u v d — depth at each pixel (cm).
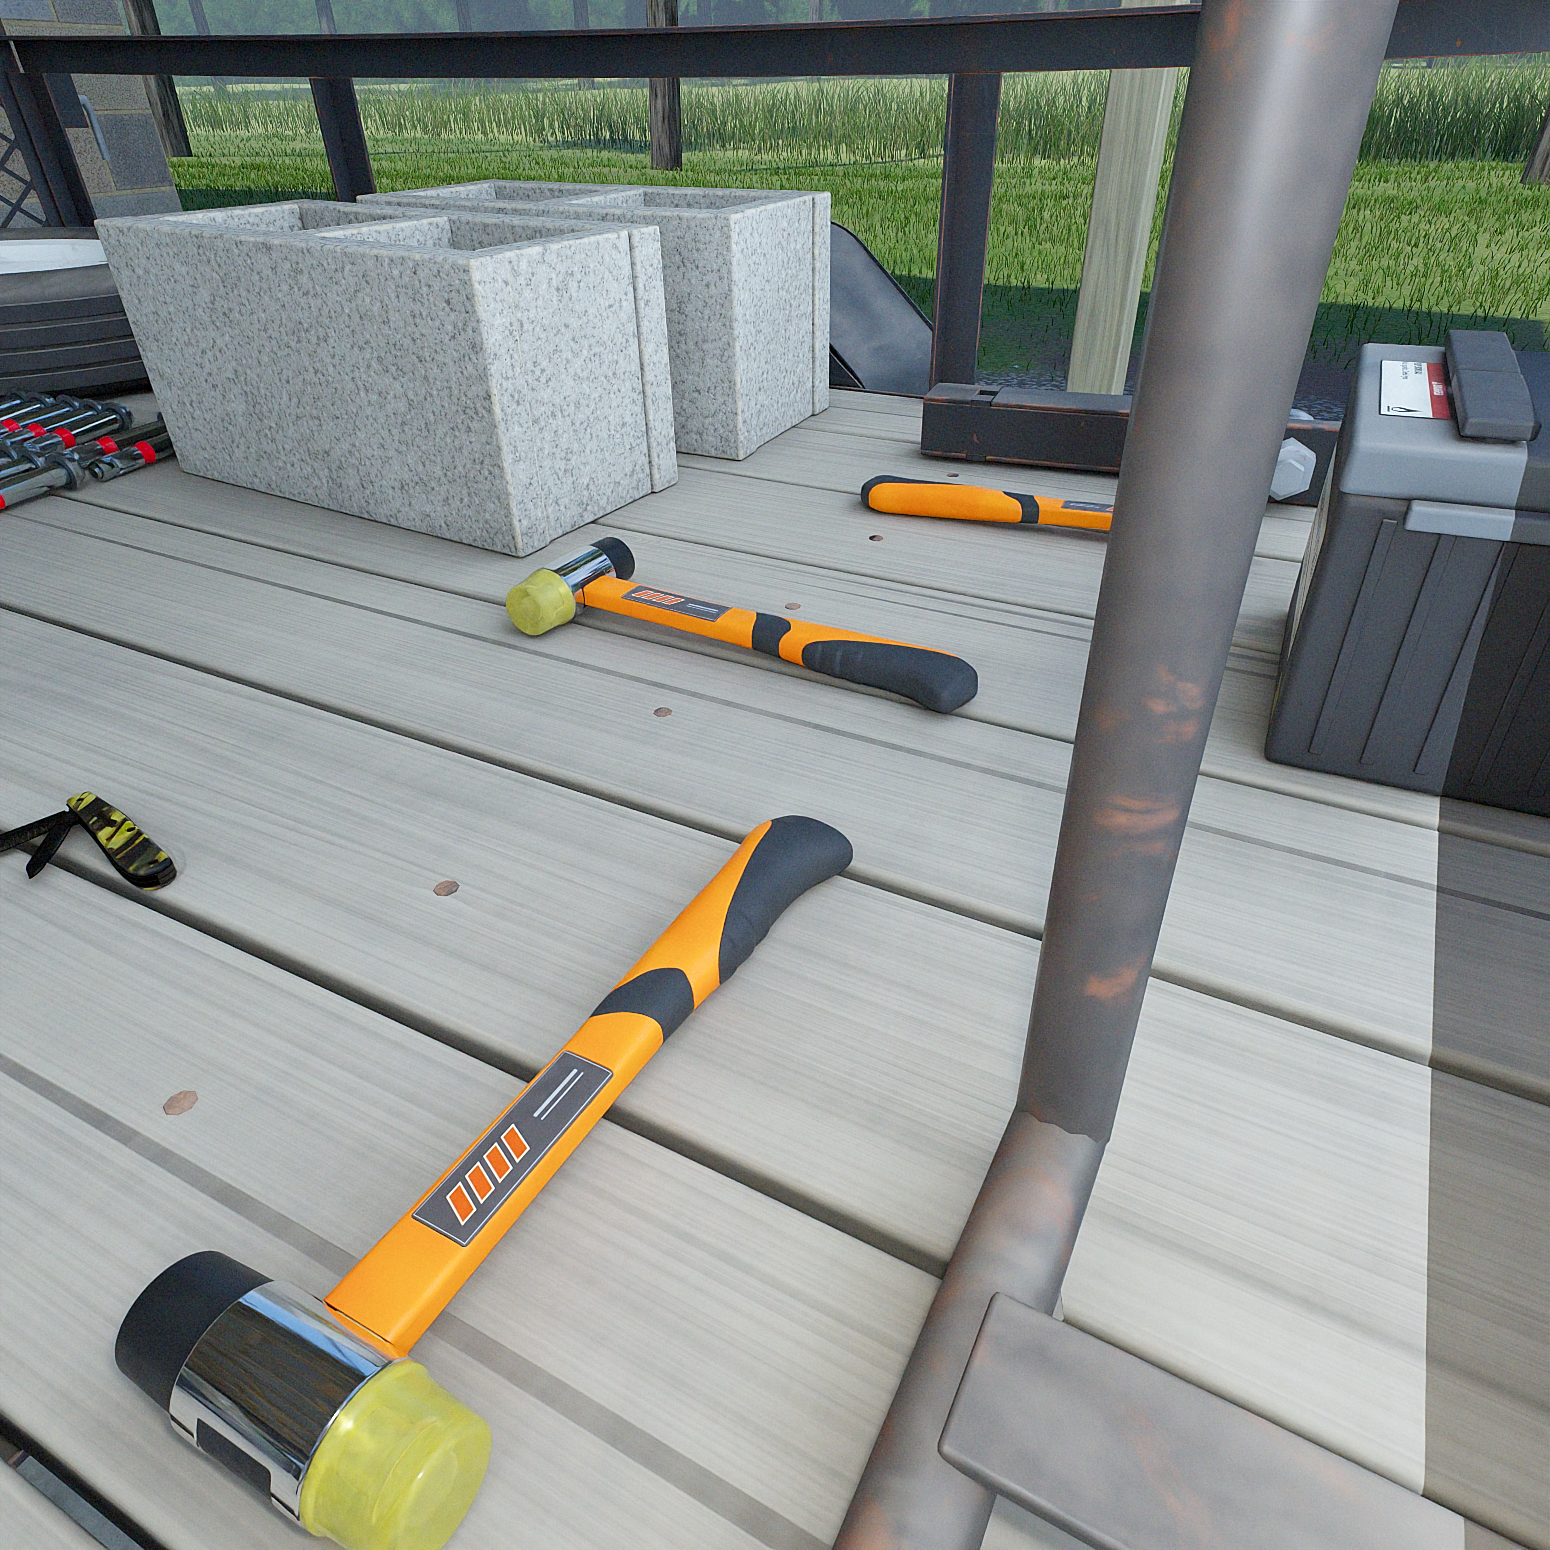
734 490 87.9
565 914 43.6
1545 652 44.5
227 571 74.6
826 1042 37.7
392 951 42.0
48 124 153.7
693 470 92.5
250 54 131.2
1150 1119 34.8
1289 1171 33.1
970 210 100.7
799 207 93.8
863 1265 30.7
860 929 42.6
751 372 92.0
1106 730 22.7
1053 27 90.8
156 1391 26.0
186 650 64.3
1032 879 45.0
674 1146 35.3
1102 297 183.9
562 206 89.9
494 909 44.0
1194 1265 30.6
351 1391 24.5
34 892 45.4
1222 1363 28.3
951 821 48.6
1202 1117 34.8
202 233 76.6
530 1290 30.2
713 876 45.5
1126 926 25.2
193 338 83.0
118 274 83.9
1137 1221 31.7
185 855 47.4
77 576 74.0
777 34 101.3
